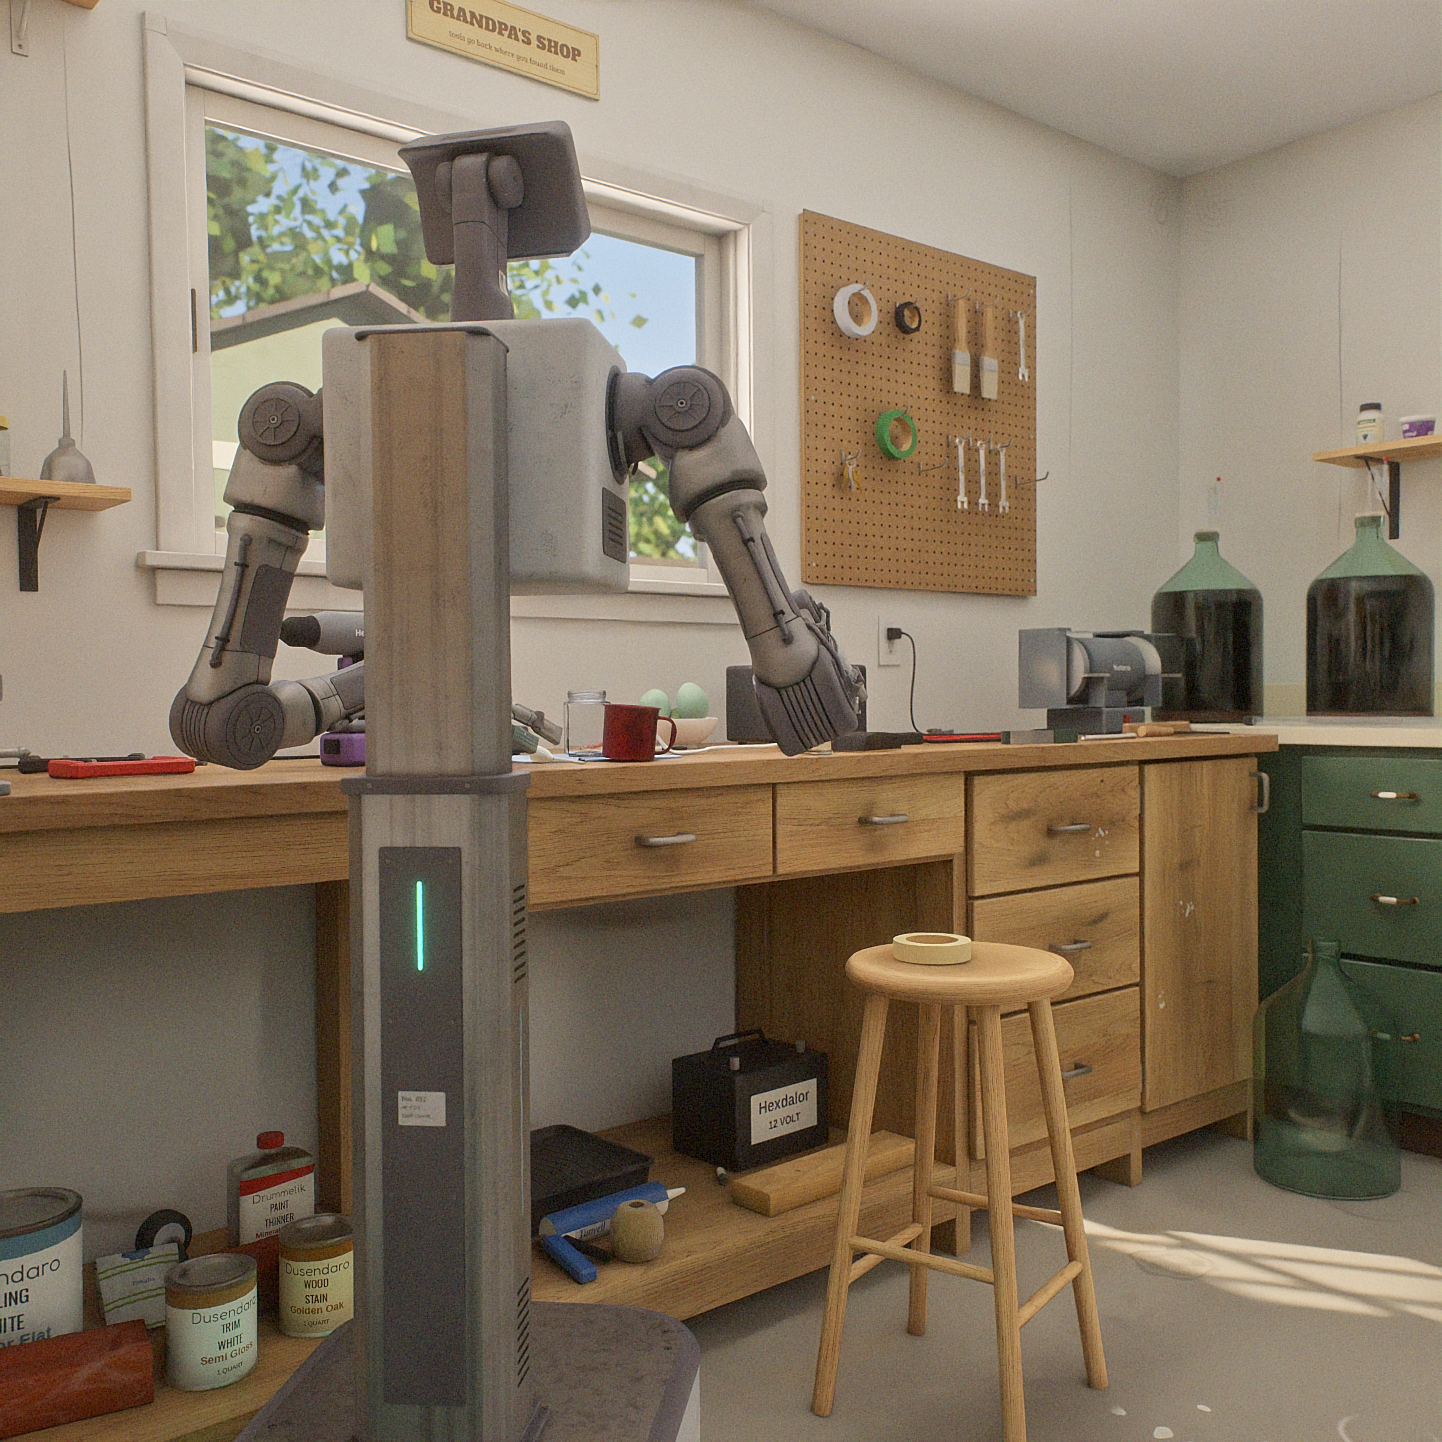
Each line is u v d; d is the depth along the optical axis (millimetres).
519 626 2587
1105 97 3421
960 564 3346
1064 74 3291
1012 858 2533
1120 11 2996
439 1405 1328
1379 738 2955
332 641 1956
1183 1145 3078
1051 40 3121
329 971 2285
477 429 1328
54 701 2077
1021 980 1837
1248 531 3826
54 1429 1629
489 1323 1327
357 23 2374
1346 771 3025
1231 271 3852
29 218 2052
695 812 2057
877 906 2621
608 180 2695
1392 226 3522
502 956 1331
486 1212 1324
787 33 3001
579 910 2679
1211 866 2958
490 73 2538
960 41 3119
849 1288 2351
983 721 3444
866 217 3161
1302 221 3697
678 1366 1538
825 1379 1940
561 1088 2658
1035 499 3528
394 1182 1329
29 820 1457
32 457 2055
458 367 1321
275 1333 1858
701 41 2850
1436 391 3447
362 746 1982
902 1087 2583
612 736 2038
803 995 2783
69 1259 1784
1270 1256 2478
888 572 3186
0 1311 1721
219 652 1526
